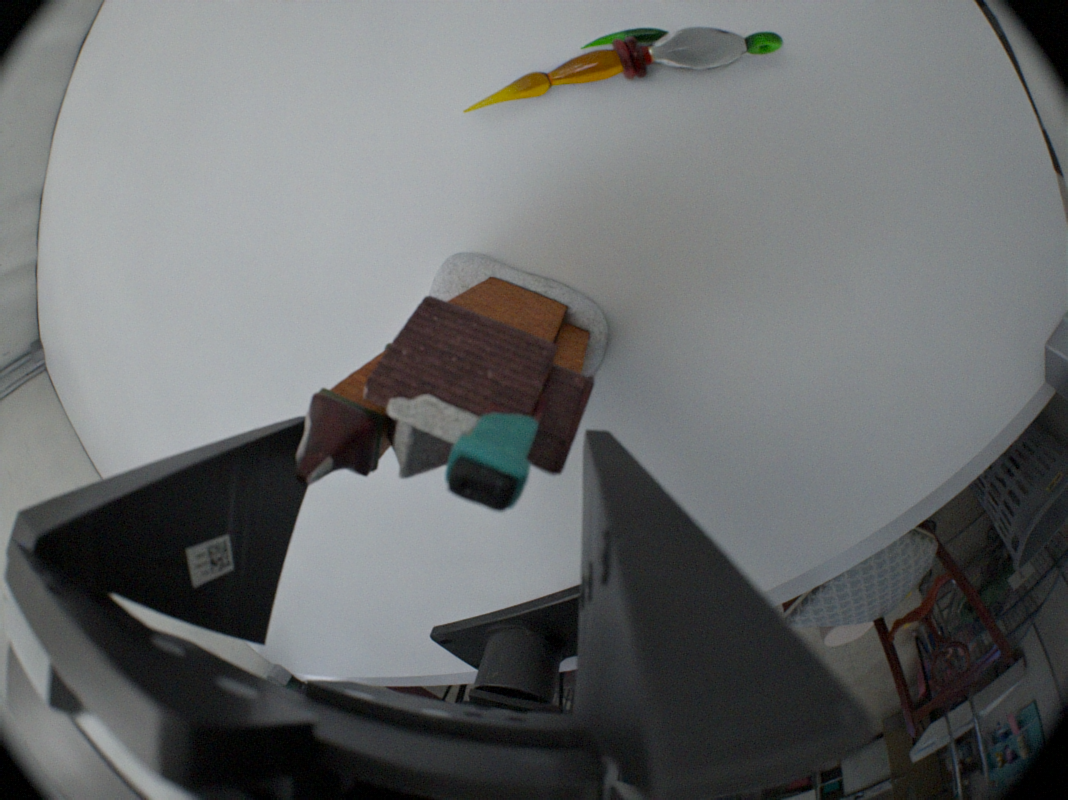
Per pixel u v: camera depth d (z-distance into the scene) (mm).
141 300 234
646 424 190
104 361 300
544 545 241
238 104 148
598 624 53
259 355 224
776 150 120
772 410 171
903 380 144
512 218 159
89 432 430
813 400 164
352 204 169
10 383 312
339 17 120
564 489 218
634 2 102
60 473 418
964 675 368
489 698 222
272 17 118
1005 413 123
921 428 151
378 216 170
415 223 168
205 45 125
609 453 87
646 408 186
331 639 418
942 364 132
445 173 155
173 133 159
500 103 136
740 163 127
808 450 175
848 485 178
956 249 104
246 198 176
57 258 257
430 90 137
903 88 79
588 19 110
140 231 202
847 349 148
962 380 130
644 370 178
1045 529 397
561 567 248
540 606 258
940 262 112
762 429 177
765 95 109
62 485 415
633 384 182
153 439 326
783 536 203
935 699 425
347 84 139
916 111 82
